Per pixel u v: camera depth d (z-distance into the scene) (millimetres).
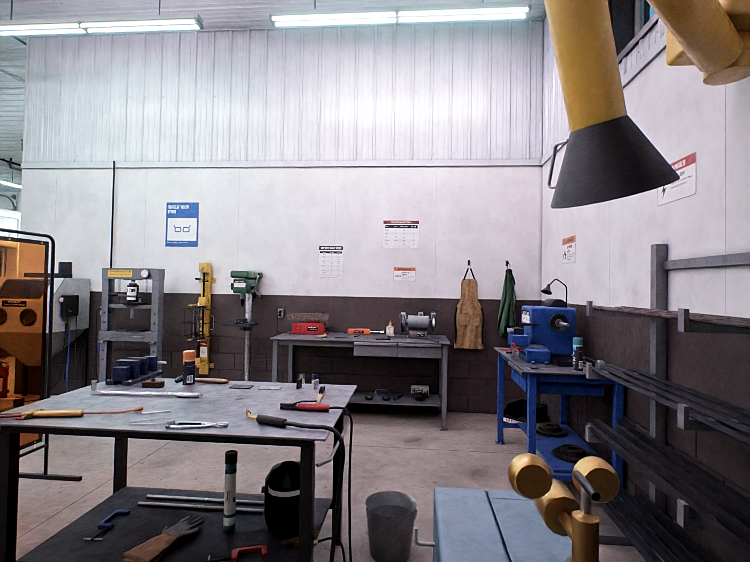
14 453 1860
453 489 1222
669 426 2447
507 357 3558
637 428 2559
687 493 1789
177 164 5388
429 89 5167
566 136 4173
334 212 5229
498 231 5061
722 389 2035
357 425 4517
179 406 2058
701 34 1559
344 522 2667
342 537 2508
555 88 4600
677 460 2127
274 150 5310
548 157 4739
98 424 1780
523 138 5061
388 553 2254
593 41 1120
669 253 2479
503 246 5052
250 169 5330
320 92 5268
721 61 1650
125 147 5467
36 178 5566
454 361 5066
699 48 1612
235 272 4834
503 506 1132
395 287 5147
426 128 5159
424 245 5129
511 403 4795
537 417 4587
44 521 2632
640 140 1141
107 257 5460
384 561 2262
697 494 1741
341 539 2470
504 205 5062
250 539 2054
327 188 5243
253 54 5359
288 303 5251
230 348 5296
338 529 2430
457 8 4008
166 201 5411
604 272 3331
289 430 1748
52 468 3357
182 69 5433
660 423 2475
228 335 5305
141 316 5405
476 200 5090
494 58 5110
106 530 2107
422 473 3386
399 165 5155
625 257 3000
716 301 2085
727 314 2010
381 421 4664
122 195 5462
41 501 2855
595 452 3334
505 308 4864
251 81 5354
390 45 5218
